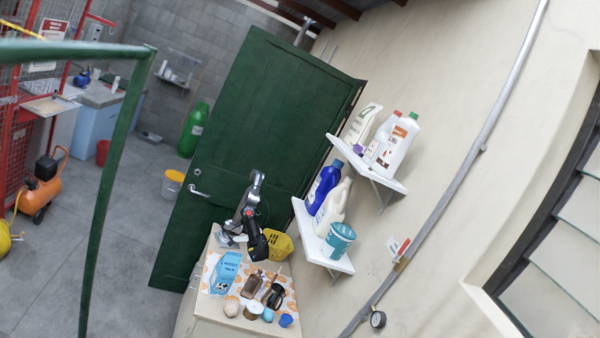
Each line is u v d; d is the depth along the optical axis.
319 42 4.210
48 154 2.304
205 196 1.896
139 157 4.048
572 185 0.575
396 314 0.849
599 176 0.495
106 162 0.765
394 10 1.905
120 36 4.268
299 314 1.438
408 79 1.391
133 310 1.867
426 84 1.223
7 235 1.537
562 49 0.593
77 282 1.796
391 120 1.187
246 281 1.370
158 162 4.209
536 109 0.646
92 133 3.163
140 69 0.694
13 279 1.467
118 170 3.454
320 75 1.852
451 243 0.777
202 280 1.356
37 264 1.701
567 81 0.563
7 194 1.995
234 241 1.411
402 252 0.883
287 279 1.682
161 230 2.878
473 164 0.814
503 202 0.661
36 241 1.864
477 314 0.593
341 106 1.975
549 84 0.620
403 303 0.845
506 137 0.723
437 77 1.159
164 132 4.900
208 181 1.926
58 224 2.159
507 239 0.661
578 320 0.429
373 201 1.275
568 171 0.580
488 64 0.882
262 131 1.904
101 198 0.796
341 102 1.963
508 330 0.527
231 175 1.951
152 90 4.643
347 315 1.079
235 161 1.938
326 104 1.942
